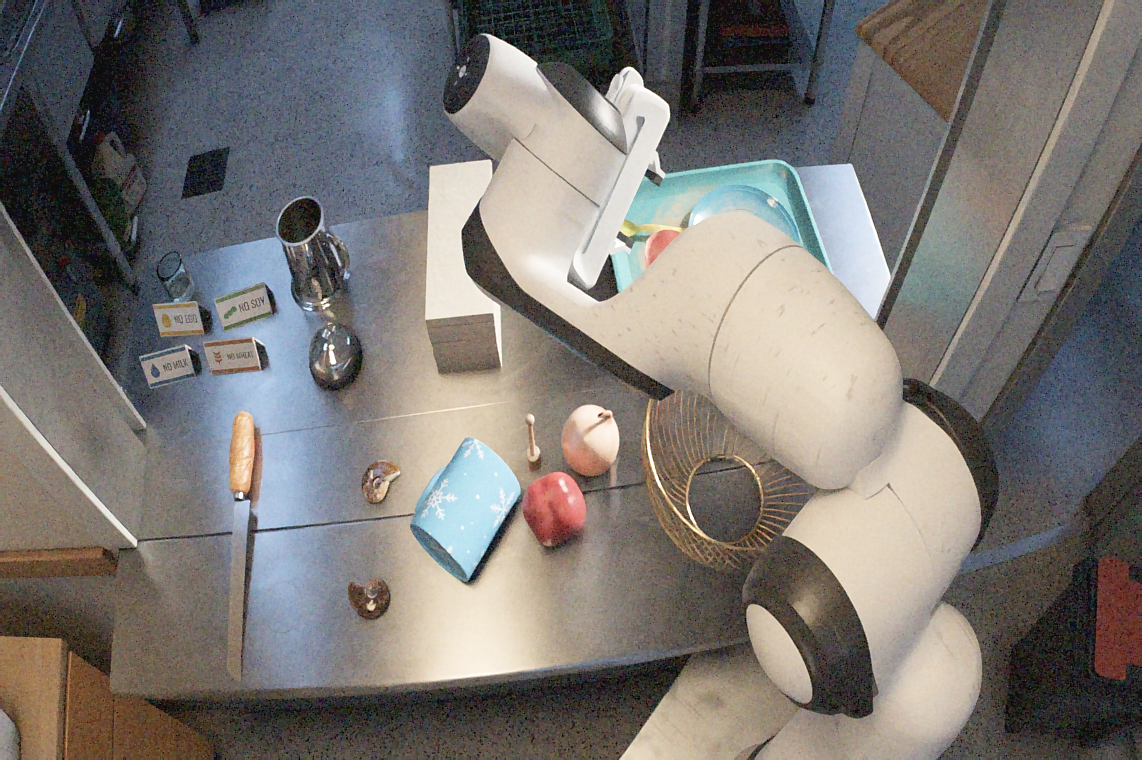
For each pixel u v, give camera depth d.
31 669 1.105
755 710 1.086
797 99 2.692
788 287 0.482
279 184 2.582
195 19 3.059
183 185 2.612
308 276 1.176
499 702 1.841
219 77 2.862
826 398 0.451
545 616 1.006
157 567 1.036
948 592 1.905
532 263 0.673
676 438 1.110
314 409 1.144
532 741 1.798
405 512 1.072
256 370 1.175
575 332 0.615
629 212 1.281
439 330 1.086
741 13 2.570
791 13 2.667
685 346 0.531
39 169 2.141
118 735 1.266
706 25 2.391
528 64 0.704
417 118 2.685
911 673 0.487
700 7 2.339
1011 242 0.756
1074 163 0.666
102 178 2.410
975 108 0.785
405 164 2.591
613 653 0.982
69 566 1.078
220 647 0.986
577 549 1.044
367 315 1.214
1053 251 0.791
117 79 2.930
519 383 1.155
